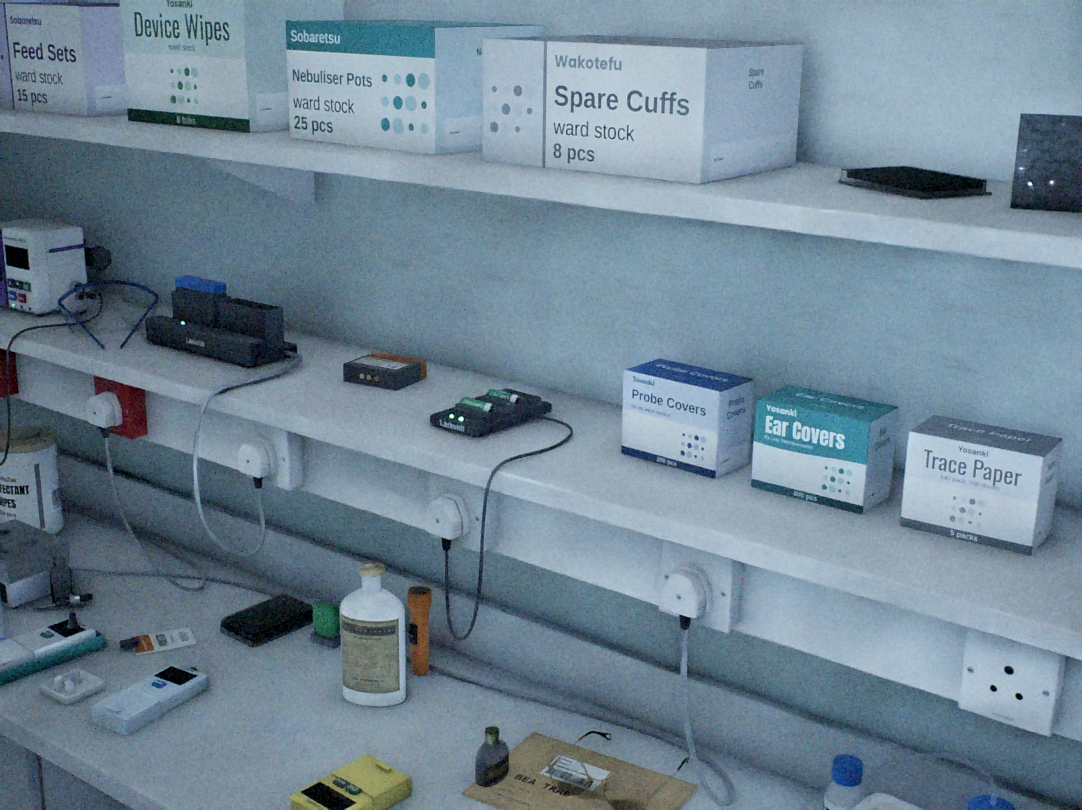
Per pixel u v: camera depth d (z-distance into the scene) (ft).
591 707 6.189
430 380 6.136
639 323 5.675
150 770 5.649
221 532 7.634
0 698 6.198
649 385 5.054
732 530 4.486
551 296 5.925
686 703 4.756
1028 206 4.013
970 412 4.887
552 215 5.825
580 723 6.053
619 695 6.109
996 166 4.637
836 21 4.867
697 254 5.431
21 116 6.340
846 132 4.937
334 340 6.804
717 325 5.448
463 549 6.596
